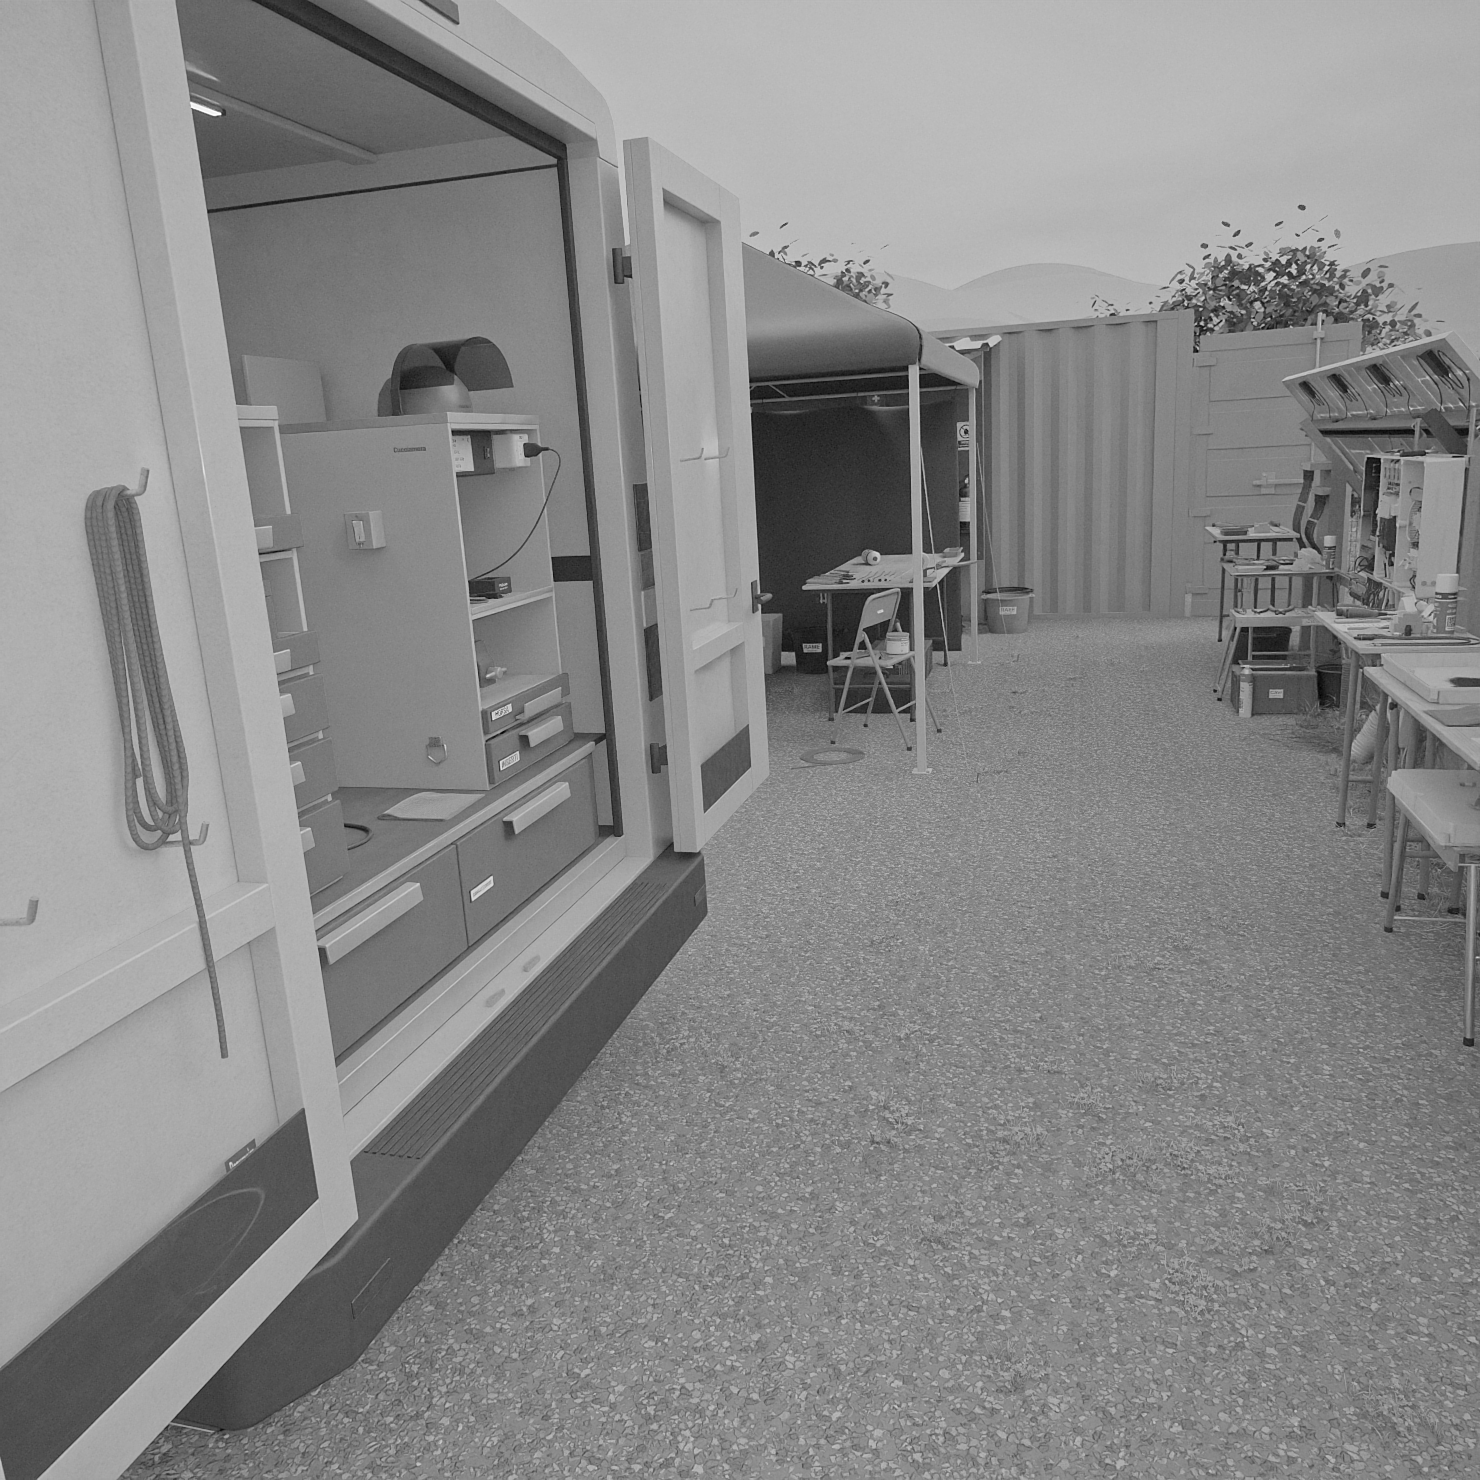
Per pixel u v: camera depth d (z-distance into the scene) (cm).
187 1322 138.6
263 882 152.0
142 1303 131.9
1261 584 978.2
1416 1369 199.3
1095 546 1012.4
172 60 134.1
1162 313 955.5
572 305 291.8
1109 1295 220.5
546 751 301.4
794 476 856.5
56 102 124.8
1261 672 655.9
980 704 718.9
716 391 347.7
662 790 332.3
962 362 701.1
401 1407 203.6
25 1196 122.6
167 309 135.8
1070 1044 312.1
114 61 130.2
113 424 132.6
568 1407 201.5
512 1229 249.4
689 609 312.6
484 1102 207.5
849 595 870.0
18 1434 116.5
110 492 127.8
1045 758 590.4
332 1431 199.3
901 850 468.6
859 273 4623.0
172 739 135.5
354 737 282.6
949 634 857.0
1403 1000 325.4
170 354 137.1
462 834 250.5
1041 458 1010.0
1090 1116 278.6
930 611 855.3
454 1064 218.7
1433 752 385.2
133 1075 136.5
